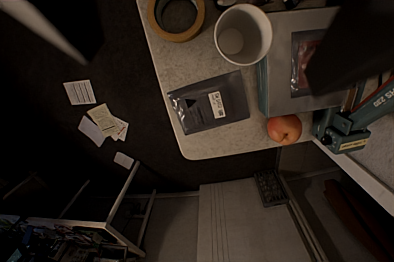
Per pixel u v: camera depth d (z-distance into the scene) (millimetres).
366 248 727
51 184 1783
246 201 1250
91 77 996
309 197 1218
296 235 886
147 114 1156
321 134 308
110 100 1095
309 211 1106
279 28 195
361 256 732
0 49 854
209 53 274
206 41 263
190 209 1425
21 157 1476
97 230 738
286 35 200
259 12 153
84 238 900
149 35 257
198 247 973
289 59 218
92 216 1485
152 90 1055
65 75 981
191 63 285
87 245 996
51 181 1742
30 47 860
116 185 1658
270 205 1119
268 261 796
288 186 1314
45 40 841
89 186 1721
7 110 1149
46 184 1762
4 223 945
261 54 182
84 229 747
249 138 373
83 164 1500
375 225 742
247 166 1416
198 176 1498
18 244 891
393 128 298
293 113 268
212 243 984
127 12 781
